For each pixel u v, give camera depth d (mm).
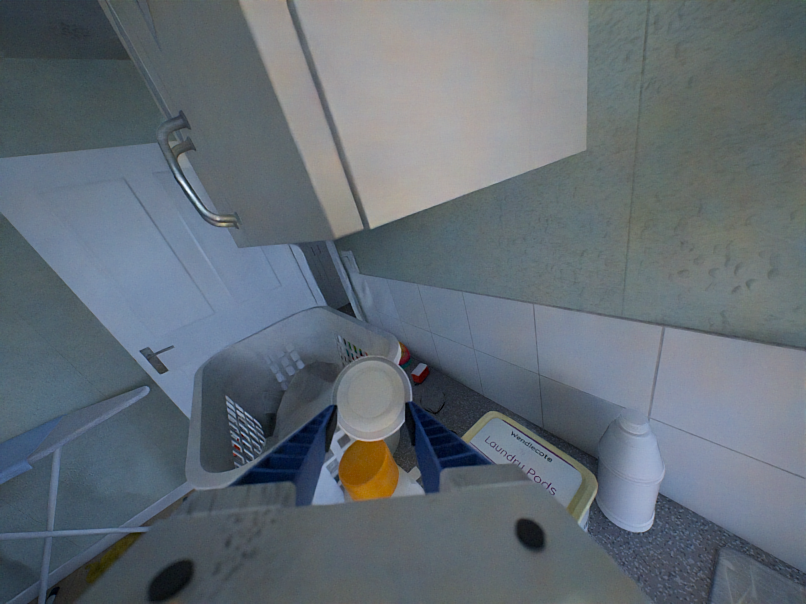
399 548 52
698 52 191
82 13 982
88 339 1332
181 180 330
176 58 205
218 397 596
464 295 515
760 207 202
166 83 314
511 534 55
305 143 107
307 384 689
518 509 62
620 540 349
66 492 1379
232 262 1564
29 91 1107
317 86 109
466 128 159
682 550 327
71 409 1338
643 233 263
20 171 1056
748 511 302
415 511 61
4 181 1037
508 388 545
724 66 186
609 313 324
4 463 1015
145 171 1277
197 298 1486
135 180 1260
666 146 224
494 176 183
